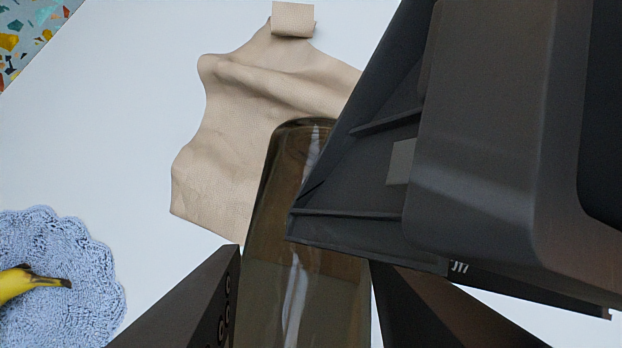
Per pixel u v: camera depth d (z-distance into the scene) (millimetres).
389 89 108
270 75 416
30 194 501
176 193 437
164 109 507
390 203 94
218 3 547
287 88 406
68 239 466
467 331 78
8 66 552
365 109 112
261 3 534
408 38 99
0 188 511
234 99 484
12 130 538
